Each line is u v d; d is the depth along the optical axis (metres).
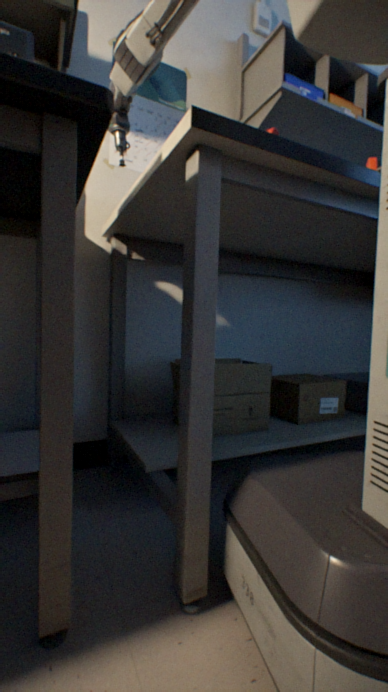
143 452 0.896
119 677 0.509
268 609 0.475
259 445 0.977
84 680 0.503
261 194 0.781
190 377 0.591
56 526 0.538
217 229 0.595
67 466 0.540
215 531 0.880
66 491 0.542
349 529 0.474
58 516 0.538
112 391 1.181
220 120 0.542
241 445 0.972
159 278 1.329
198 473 0.607
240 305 1.507
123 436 1.020
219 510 0.982
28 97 0.467
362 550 0.429
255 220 0.970
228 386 1.053
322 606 0.400
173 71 1.304
